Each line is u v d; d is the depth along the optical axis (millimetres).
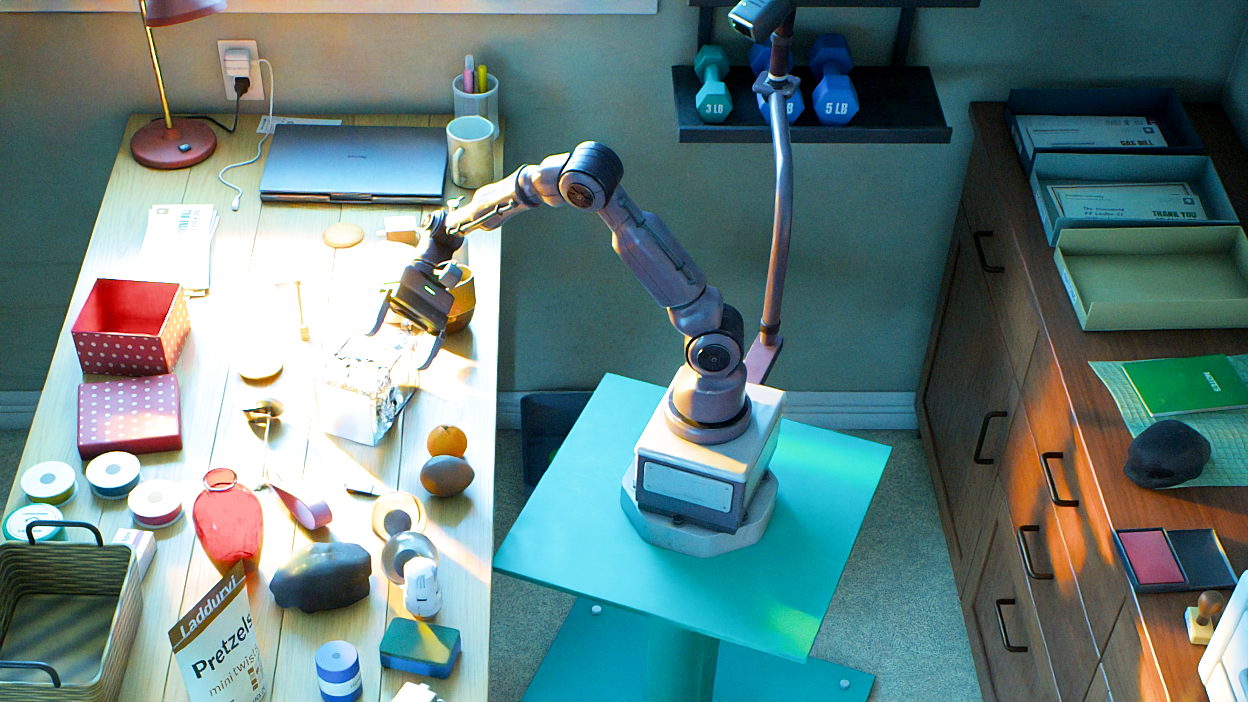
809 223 3149
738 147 3020
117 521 2249
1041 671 2573
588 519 2454
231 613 1933
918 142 2725
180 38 2845
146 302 2513
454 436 2304
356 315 2562
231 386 2444
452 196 2784
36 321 3313
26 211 3113
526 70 2898
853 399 3481
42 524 2050
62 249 3180
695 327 2184
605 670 3054
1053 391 2510
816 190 3093
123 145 2881
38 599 2140
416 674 2069
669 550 2412
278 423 2389
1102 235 2597
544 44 2860
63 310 3292
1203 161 2738
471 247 2686
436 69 2895
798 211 3128
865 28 2842
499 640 3120
